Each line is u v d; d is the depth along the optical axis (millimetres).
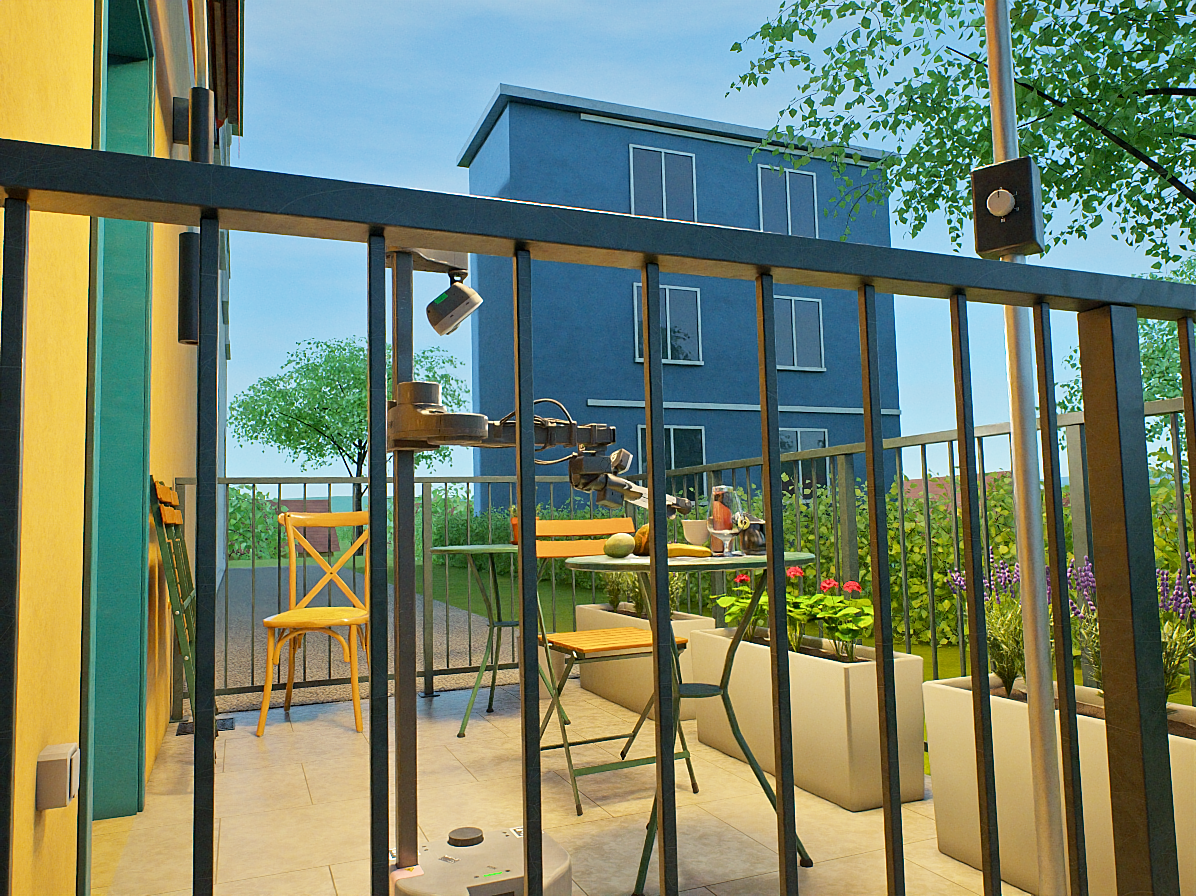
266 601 9799
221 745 3284
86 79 1623
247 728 3555
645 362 704
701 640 3117
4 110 1064
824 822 2295
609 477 1939
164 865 2113
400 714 1670
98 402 1680
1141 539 878
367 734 3400
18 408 529
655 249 689
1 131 1051
